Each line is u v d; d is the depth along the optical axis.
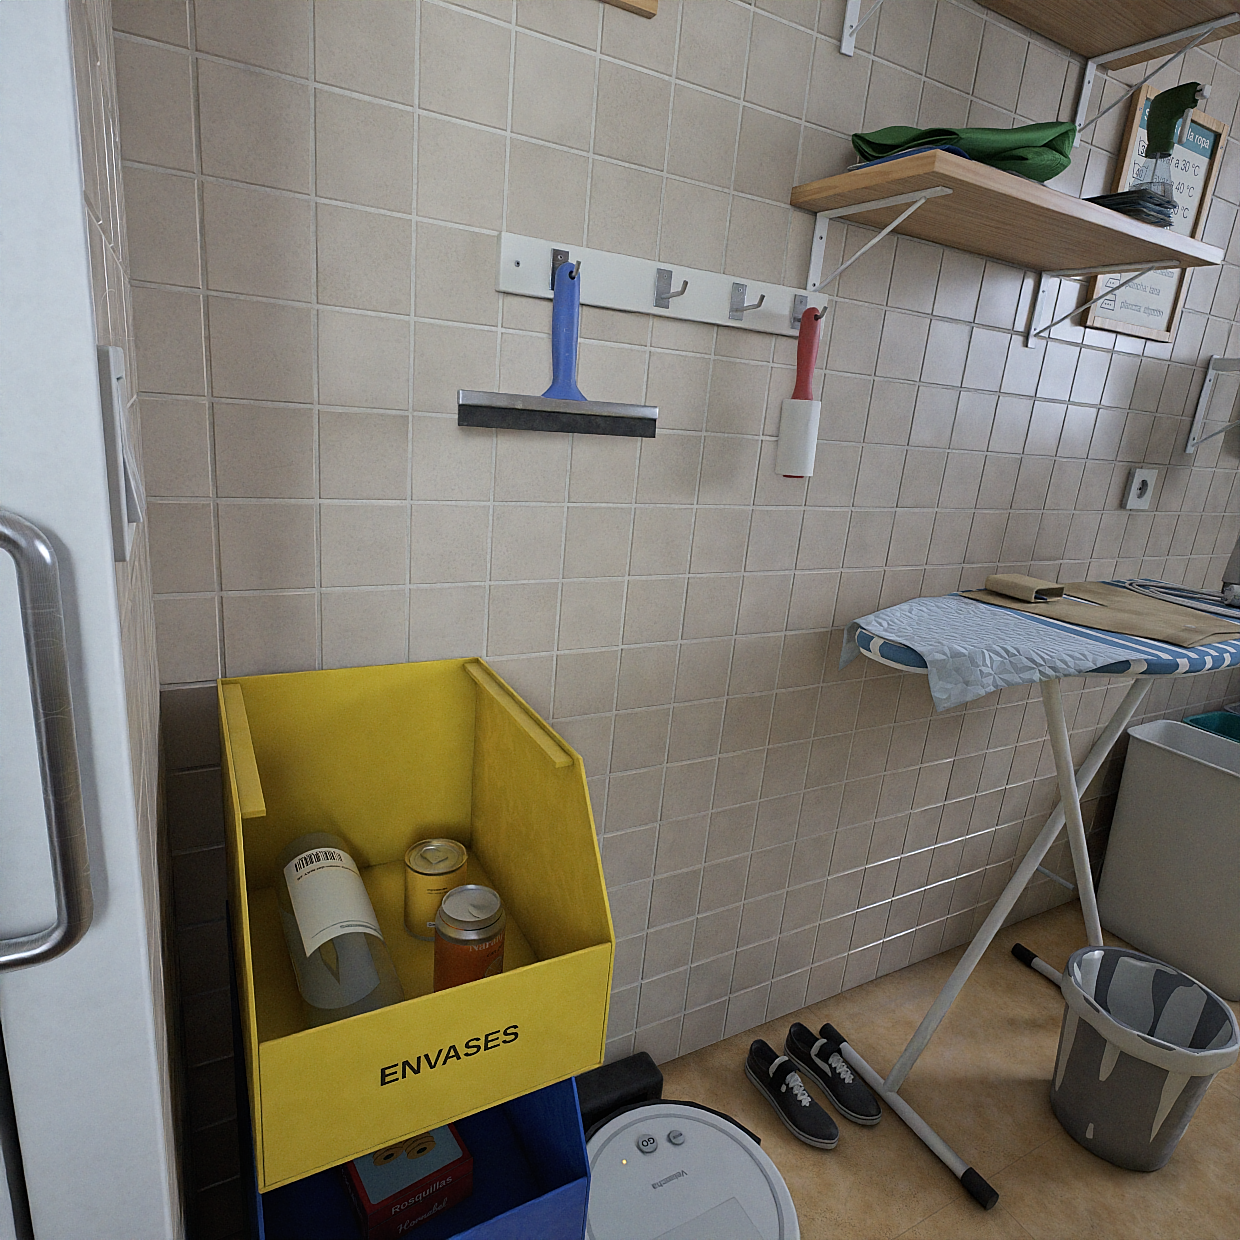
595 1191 1.073
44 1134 0.284
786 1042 1.425
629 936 1.264
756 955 1.433
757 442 1.112
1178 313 1.488
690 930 1.328
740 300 1.010
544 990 0.657
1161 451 1.619
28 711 0.245
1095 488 1.542
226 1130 1.006
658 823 1.226
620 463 1.015
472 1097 0.652
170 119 0.699
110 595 0.247
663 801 1.216
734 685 1.220
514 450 0.940
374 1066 0.595
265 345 0.783
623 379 0.984
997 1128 1.323
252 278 0.762
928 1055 1.463
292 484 0.831
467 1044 0.633
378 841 0.962
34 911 0.261
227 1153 1.016
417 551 0.917
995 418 1.342
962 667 0.934
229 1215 1.044
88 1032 0.281
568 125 0.866
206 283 0.747
